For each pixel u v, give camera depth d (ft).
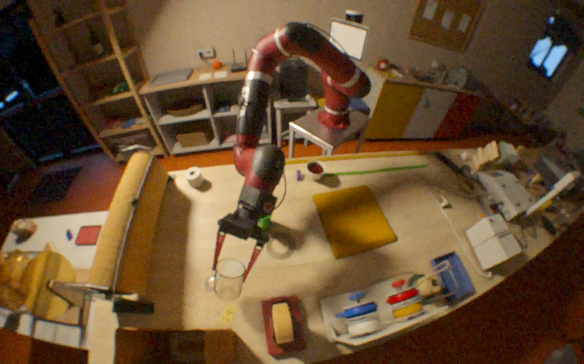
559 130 8.833
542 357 2.764
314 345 1.570
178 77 5.123
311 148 7.725
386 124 7.444
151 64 5.093
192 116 6.025
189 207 2.419
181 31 4.613
